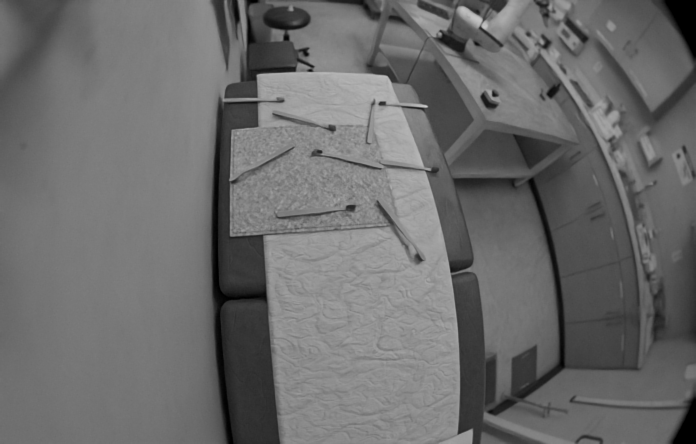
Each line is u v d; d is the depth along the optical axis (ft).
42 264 0.400
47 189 0.426
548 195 4.433
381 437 1.419
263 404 1.525
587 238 3.154
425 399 1.503
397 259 1.854
